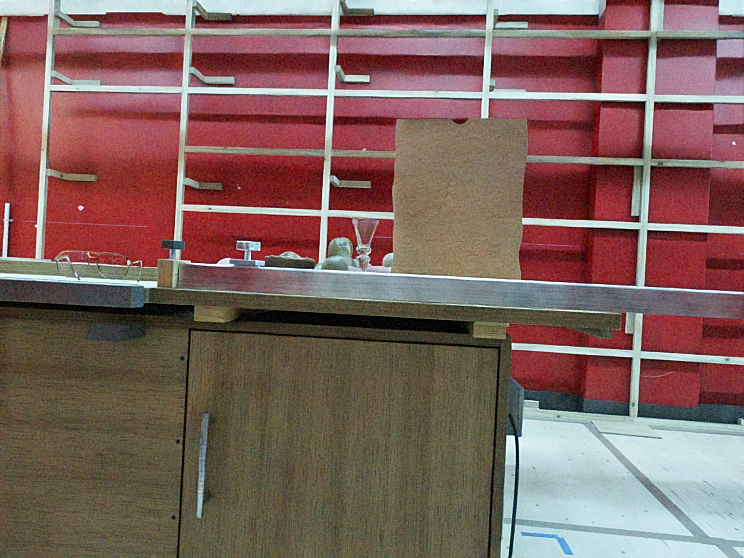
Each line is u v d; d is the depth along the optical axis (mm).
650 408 3360
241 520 994
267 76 3794
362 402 983
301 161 3765
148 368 1004
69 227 3945
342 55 3738
